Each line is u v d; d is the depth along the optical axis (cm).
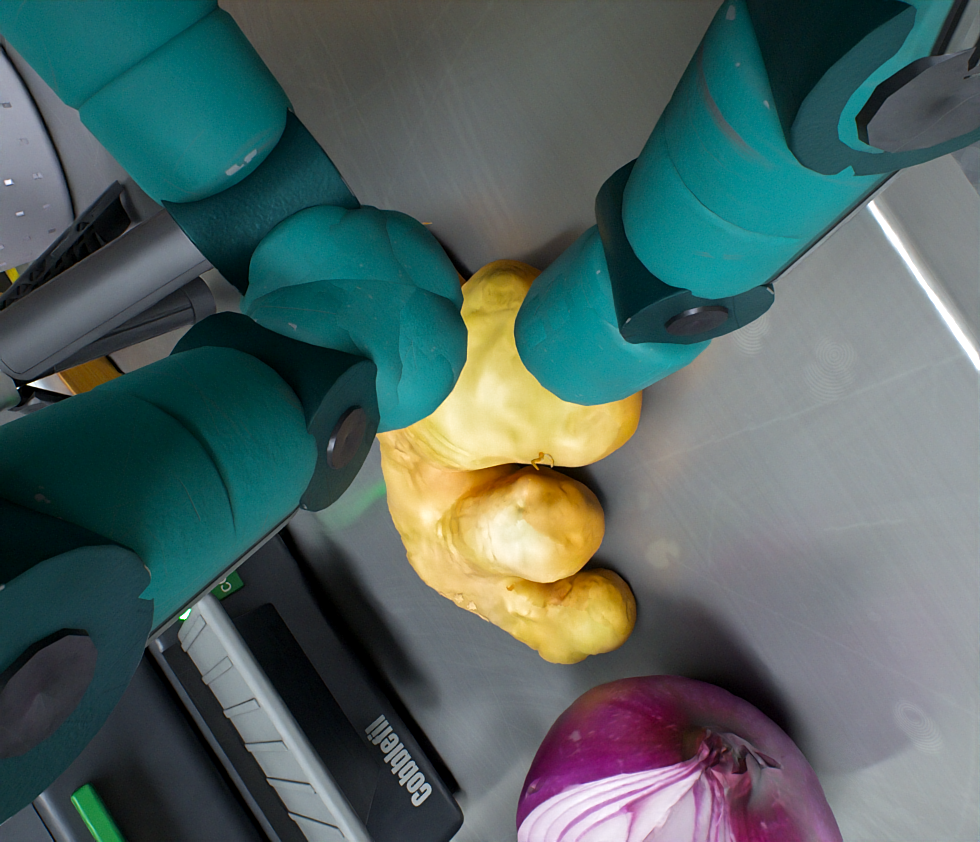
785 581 14.9
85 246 30.3
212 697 31.3
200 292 28.2
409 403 7.6
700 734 13.8
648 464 16.3
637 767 14.0
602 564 19.2
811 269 11.6
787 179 5.1
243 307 7.7
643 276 7.1
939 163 12.2
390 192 18.6
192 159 6.6
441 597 27.3
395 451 17.3
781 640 15.8
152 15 6.1
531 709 26.1
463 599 18.5
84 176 35.2
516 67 14.0
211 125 6.6
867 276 11.1
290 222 7.2
